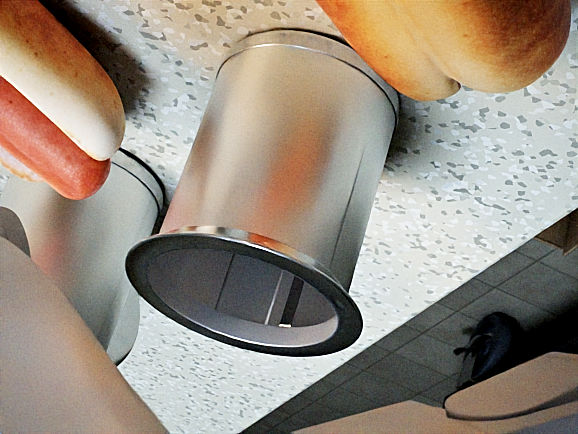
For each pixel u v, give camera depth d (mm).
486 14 238
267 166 295
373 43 251
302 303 328
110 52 349
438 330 2151
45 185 383
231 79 316
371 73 316
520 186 352
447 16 237
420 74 259
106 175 349
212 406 583
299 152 297
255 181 292
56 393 136
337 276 295
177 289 322
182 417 608
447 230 384
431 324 2138
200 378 555
